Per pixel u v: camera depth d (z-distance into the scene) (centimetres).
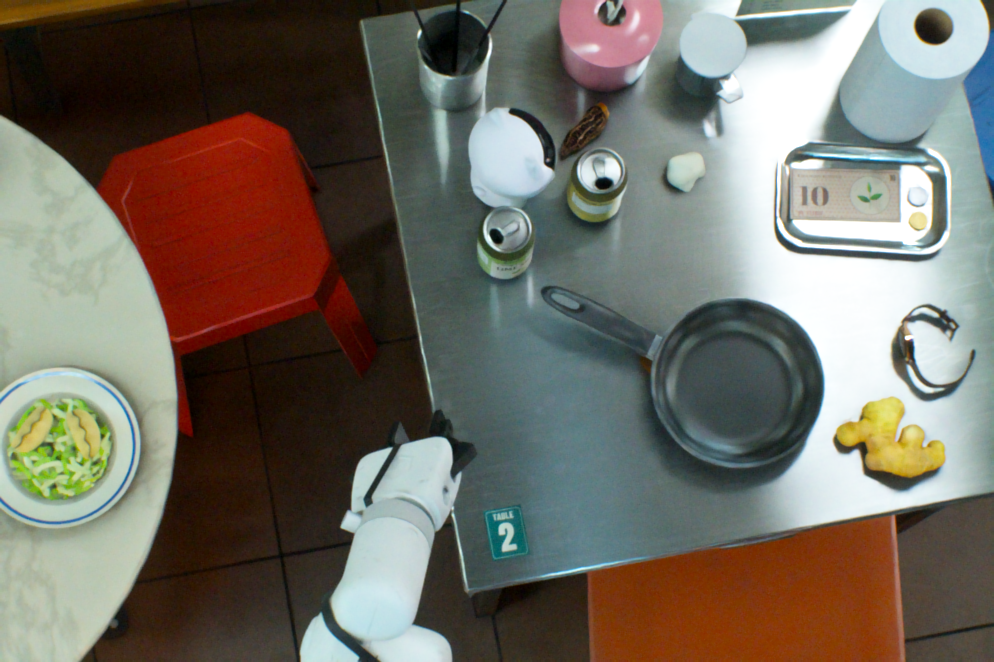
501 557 241.6
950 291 249.9
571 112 254.0
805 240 250.0
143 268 248.7
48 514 239.9
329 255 280.4
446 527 317.6
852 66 247.8
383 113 253.5
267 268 279.9
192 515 317.2
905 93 237.4
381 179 329.9
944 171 251.8
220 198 281.8
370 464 209.6
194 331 277.6
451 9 243.4
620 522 242.9
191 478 318.5
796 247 250.8
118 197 281.5
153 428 244.2
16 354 245.8
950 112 255.0
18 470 241.4
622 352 247.4
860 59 242.8
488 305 248.4
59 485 241.2
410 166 252.1
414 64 255.0
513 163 239.3
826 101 255.0
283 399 321.6
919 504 244.1
